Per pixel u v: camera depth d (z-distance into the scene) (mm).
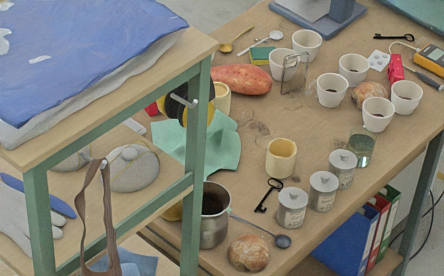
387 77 2898
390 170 2613
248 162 2596
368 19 3109
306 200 2394
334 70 2907
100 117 1630
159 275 2260
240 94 2799
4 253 1845
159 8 1766
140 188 1987
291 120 2730
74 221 1915
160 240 2574
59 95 1598
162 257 2300
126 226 1889
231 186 2527
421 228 3679
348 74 2807
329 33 3005
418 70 2932
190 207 2063
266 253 2316
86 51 1676
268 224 2438
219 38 2986
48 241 1698
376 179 2579
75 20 1753
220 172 2562
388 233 3170
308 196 2482
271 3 3102
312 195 2455
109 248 1797
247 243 2305
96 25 1728
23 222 1889
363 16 3119
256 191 2520
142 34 1699
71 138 1596
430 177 3018
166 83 1736
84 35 1715
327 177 2430
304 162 2609
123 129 2118
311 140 2675
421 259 3566
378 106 2737
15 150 1560
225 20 4571
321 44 2996
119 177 1965
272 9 3105
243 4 4675
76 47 1690
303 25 3044
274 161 2514
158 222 2420
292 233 2421
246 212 2463
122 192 1980
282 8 3085
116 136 2101
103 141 2087
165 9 1768
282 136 2679
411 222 3170
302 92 2822
